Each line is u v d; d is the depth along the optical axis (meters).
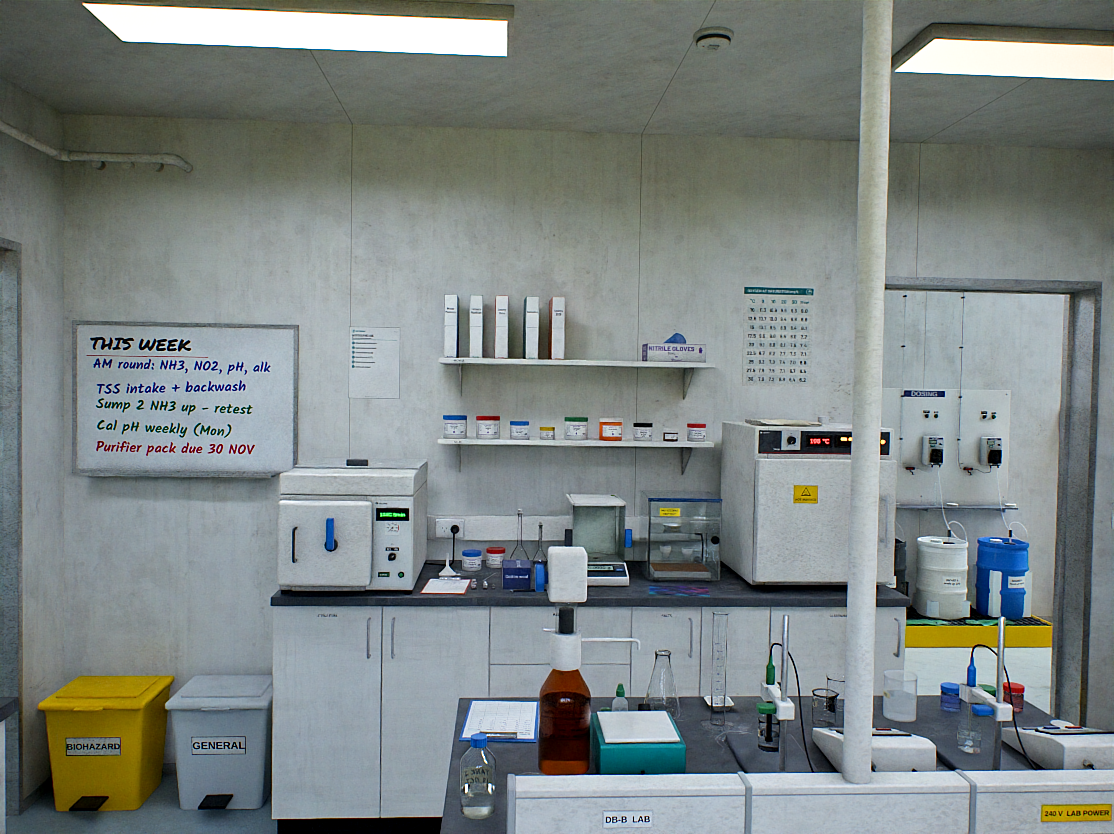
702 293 3.728
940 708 2.049
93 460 3.587
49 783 3.507
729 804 1.405
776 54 2.796
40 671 3.432
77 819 3.265
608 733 1.650
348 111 3.455
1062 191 3.809
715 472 3.757
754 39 2.679
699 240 3.720
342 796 3.075
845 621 3.164
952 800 1.427
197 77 3.096
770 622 3.152
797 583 3.231
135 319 3.591
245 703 3.303
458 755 1.746
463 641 3.083
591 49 2.779
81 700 3.296
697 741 1.834
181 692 3.398
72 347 3.564
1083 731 1.740
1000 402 6.240
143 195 3.576
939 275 3.788
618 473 3.732
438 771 3.093
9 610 3.256
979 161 3.782
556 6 2.469
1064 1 2.385
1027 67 2.763
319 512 2.988
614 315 3.709
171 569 3.632
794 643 3.156
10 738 3.272
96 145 3.559
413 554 3.075
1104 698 3.897
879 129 1.387
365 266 3.639
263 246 3.612
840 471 3.181
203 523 3.634
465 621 3.081
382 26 2.528
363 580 3.005
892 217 3.767
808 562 3.185
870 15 1.388
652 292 3.715
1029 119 3.415
